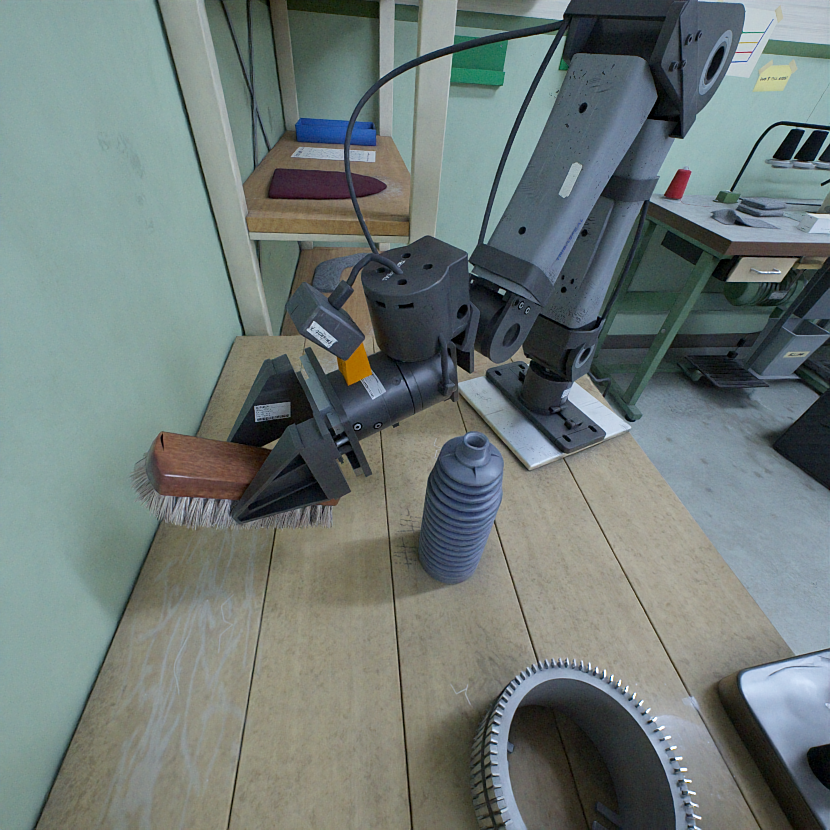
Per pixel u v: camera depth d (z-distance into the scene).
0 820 0.237
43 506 0.273
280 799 0.268
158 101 0.457
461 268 0.269
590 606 0.378
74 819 0.256
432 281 0.251
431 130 0.565
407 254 0.277
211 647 0.332
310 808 0.266
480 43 0.310
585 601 0.381
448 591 0.380
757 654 0.356
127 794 0.266
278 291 1.100
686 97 0.303
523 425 0.547
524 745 0.297
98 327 0.337
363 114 1.336
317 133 1.132
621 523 0.450
